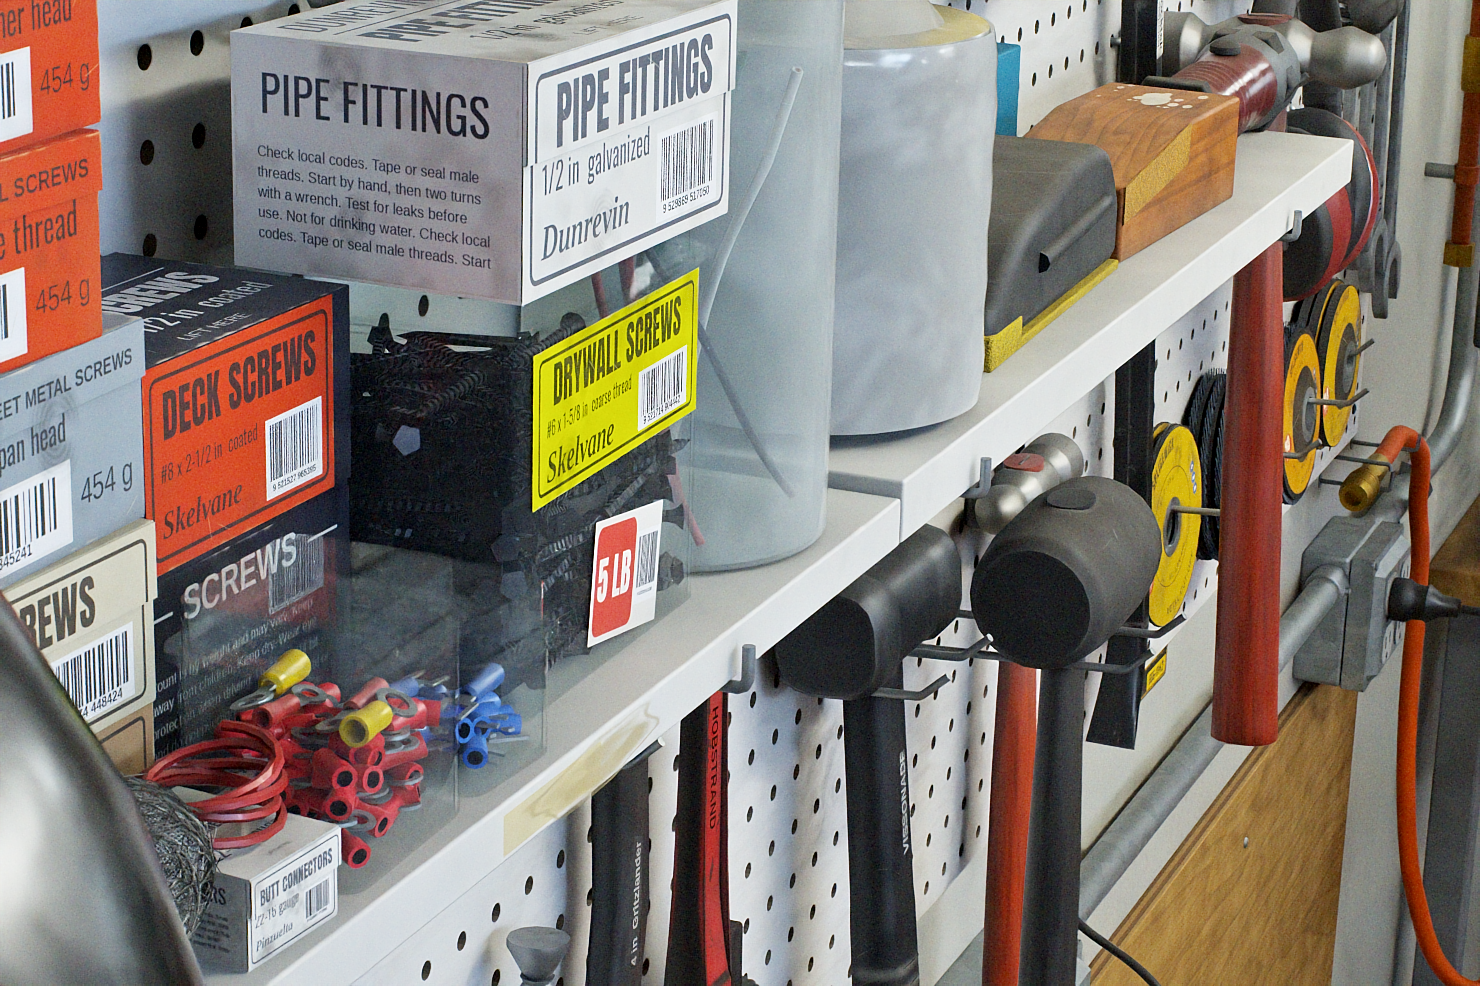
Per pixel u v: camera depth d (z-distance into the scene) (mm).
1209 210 1423
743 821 1342
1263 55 1569
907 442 1075
